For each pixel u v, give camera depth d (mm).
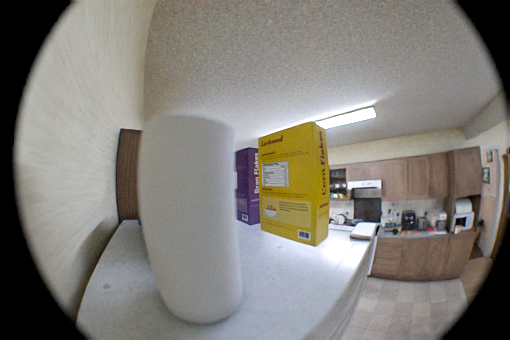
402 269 1199
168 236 92
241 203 508
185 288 87
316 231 284
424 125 1241
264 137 428
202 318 84
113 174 351
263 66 701
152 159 98
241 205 507
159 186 96
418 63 401
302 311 108
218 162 126
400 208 1823
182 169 103
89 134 162
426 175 1339
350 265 184
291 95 1018
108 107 242
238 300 121
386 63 520
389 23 270
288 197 348
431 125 1178
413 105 863
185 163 104
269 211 395
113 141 334
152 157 99
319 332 82
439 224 938
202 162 113
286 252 271
